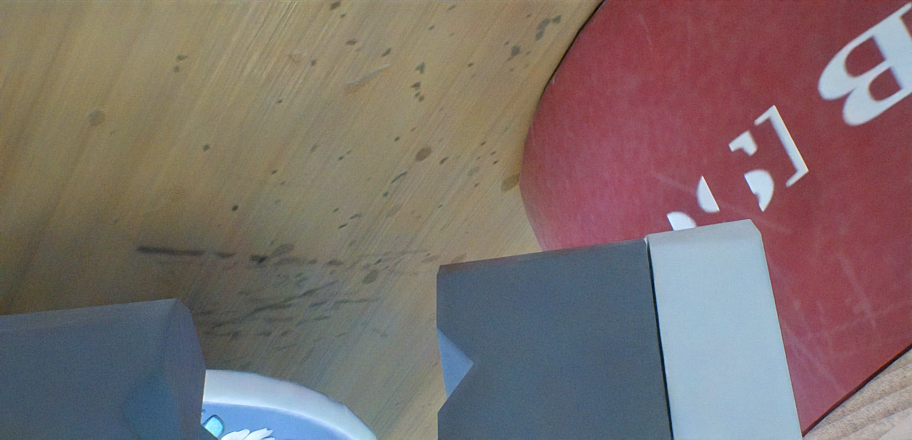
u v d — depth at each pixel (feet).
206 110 1.064
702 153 1.123
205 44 1.009
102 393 0.256
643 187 1.162
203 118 1.070
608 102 1.178
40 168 1.029
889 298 1.043
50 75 0.963
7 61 0.935
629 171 1.171
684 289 0.255
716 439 0.234
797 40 1.090
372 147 1.198
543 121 1.245
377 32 1.086
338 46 1.077
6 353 0.264
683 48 1.133
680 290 0.255
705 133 1.121
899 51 1.062
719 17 1.118
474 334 0.255
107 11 0.942
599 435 0.238
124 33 0.964
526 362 0.249
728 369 0.242
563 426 0.240
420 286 1.418
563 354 0.249
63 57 0.955
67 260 1.126
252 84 1.065
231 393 1.085
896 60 1.061
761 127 1.097
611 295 0.256
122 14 0.950
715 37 1.119
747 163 1.102
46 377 0.259
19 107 0.972
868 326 1.050
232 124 1.091
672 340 0.248
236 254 1.227
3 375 0.261
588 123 1.199
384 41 1.098
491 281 0.262
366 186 1.239
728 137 1.111
